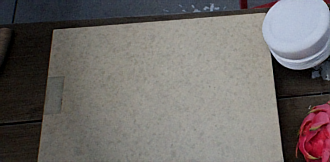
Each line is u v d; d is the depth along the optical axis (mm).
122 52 493
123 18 580
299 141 491
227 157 452
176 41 505
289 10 486
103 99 468
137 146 449
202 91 481
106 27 505
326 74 569
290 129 534
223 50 505
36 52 549
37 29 562
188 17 589
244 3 1333
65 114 458
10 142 500
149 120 462
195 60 497
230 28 519
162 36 506
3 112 513
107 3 1545
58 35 496
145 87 478
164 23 514
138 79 481
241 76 493
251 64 500
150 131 457
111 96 470
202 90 482
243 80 491
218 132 463
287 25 473
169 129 460
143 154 446
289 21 476
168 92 477
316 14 467
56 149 442
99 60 487
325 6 469
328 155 436
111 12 1531
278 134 467
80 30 501
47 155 438
